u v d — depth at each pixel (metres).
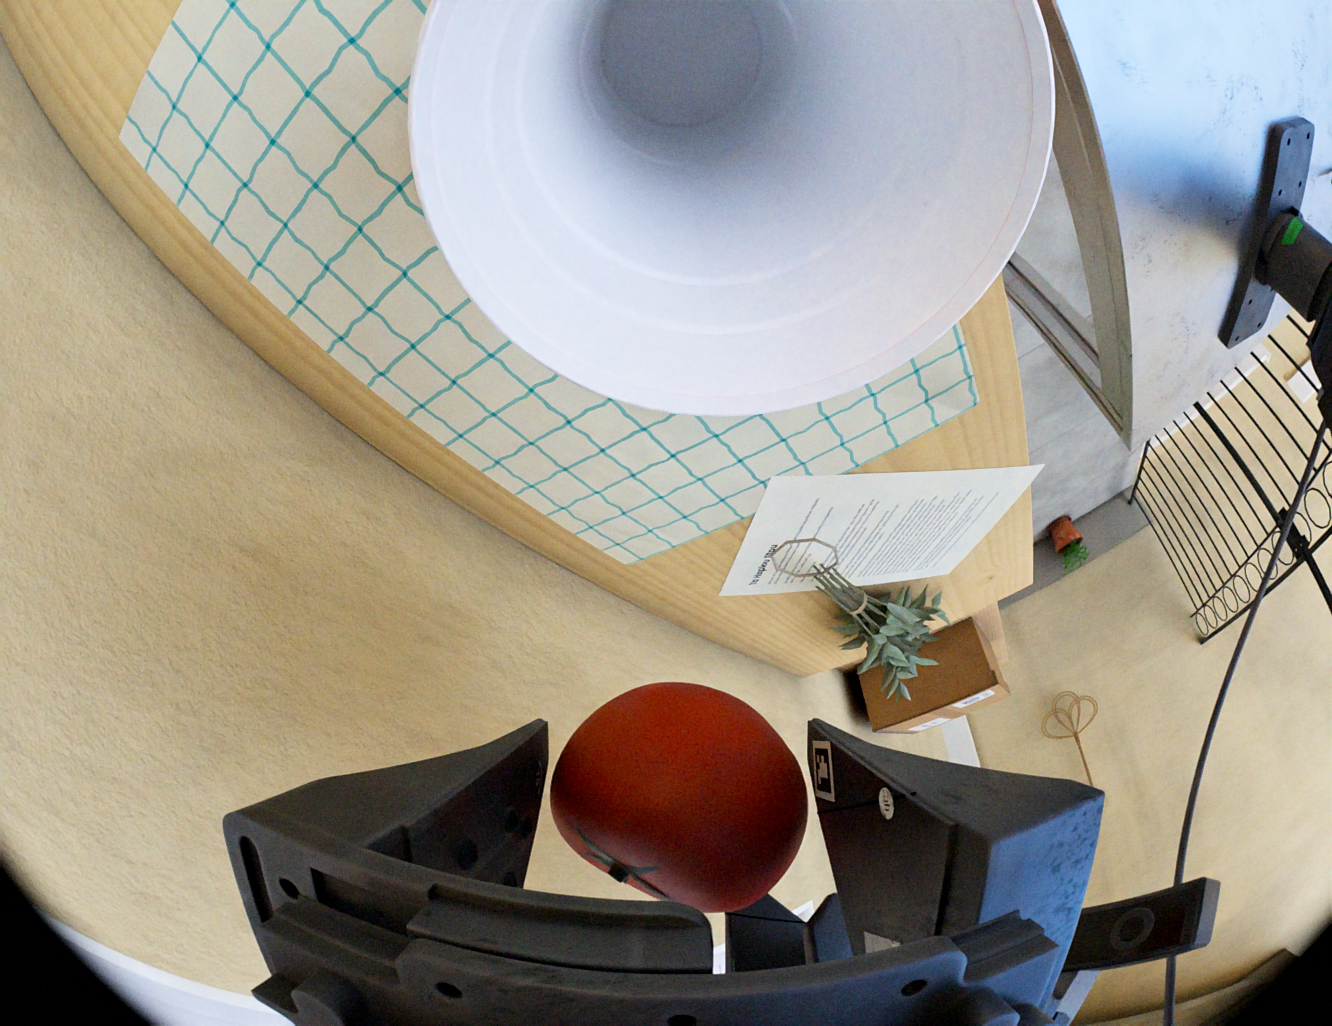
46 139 0.087
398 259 0.171
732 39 0.135
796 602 0.391
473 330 0.195
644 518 0.286
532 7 0.058
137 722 0.070
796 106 0.119
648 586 0.345
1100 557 2.110
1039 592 2.223
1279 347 0.737
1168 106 0.164
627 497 0.272
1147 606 1.778
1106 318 0.295
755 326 0.087
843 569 0.359
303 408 0.205
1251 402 1.870
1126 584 1.926
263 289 0.169
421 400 0.216
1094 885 0.994
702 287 0.095
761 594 0.372
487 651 0.232
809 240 0.096
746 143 0.131
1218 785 0.912
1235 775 0.873
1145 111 0.168
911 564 0.372
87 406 0.102
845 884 0.066
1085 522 2.271
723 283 0.095
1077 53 0.154
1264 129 0.163
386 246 0.167
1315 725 0.650
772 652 0.472
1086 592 2.052
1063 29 0.148
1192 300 0.250
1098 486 2.111
